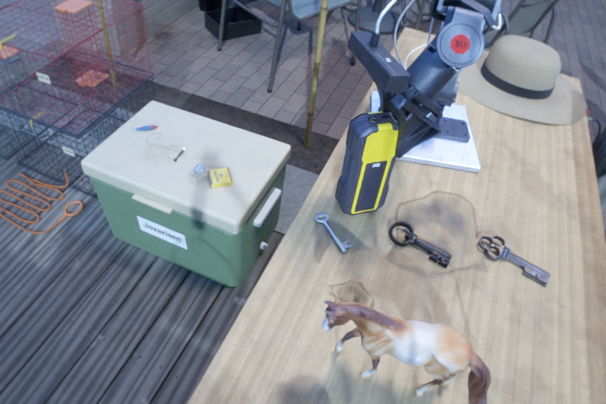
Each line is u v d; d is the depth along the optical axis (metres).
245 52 2.886
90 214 1.824
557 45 3.524
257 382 0.555
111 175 1.444
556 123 1.037
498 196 0.840
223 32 2.933
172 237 1.554
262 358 0.578
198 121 1.672
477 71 1.168
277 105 2.486
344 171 0.727
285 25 3.227
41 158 1.866
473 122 1.010
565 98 1.121
